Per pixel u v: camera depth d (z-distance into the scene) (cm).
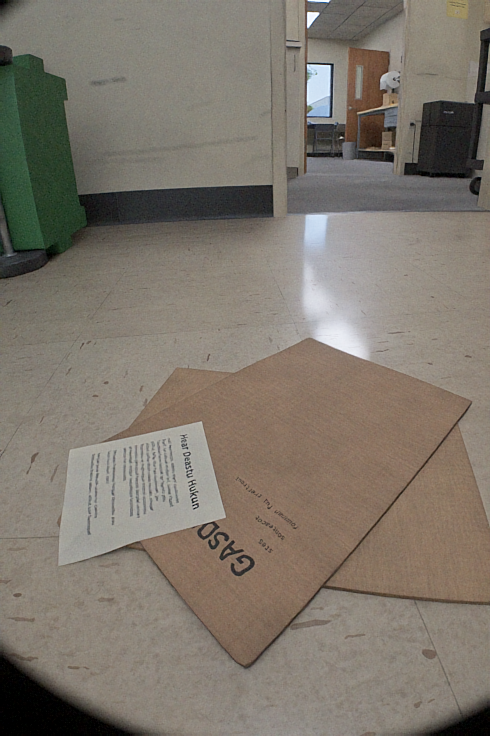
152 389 39.1
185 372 41.3
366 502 25.4
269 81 114.6
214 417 33.7
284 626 18.3
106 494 25.9
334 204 160.5
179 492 26.3
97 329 52.3
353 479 27.2
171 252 90.2
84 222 107.2
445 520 24.2
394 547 22.6
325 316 55.4
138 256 87.5
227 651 17.3
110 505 25.1
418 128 318.8
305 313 56.5
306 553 22.1
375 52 688.4
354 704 15.3
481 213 142.3
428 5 273.5
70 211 96.9
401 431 31.8
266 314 56.3
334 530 23.5
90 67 104.3
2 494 26.3
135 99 110.7
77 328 52.7
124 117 112.5
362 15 665.5
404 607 19.6
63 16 96.0
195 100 113.8
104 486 26.6
